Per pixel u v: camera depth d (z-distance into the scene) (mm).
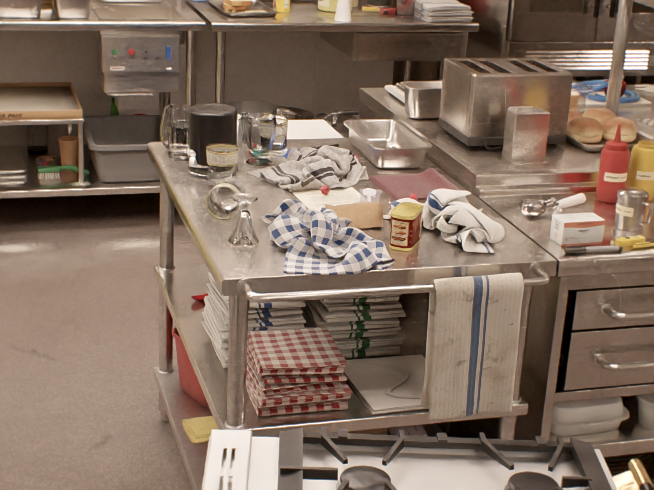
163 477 3397
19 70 5672
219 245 2681
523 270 2691
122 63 5044
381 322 3002
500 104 3344
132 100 5272
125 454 3505
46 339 4209
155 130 5713
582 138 3479
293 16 5309
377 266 2601
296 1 5715
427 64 6236
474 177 3146
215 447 1808
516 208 3048
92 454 3495
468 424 3318
